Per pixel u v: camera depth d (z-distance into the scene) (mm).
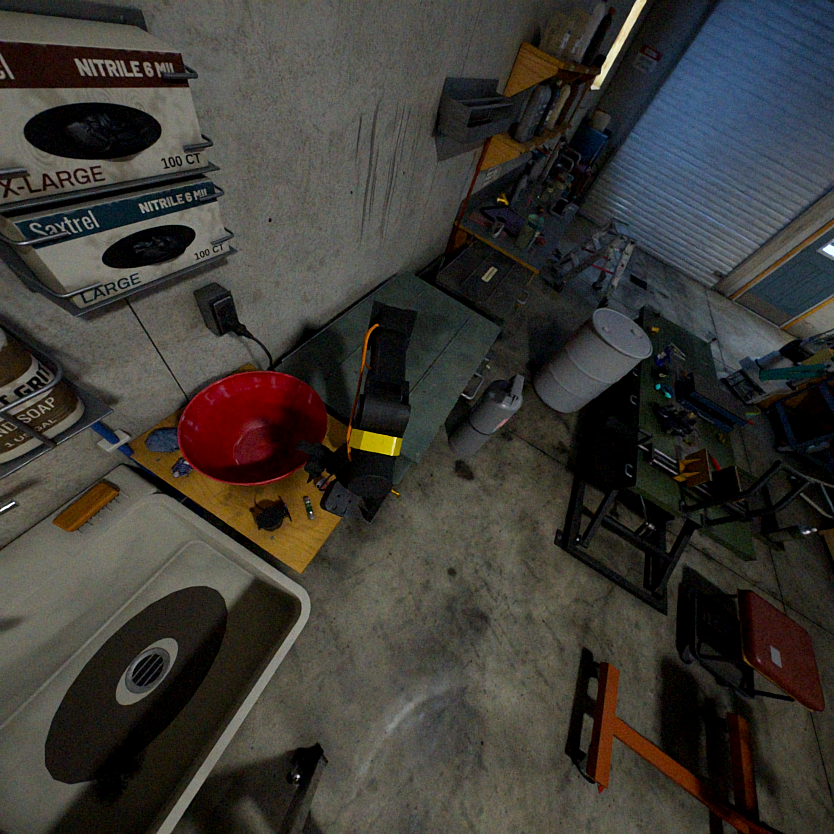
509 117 1349
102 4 337
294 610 891
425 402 1001
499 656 1447
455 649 1411
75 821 613
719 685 1678
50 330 460
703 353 2652
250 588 892
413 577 1522
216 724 735
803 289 4955
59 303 410
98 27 329
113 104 336
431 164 1196
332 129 700
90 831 612
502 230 1821
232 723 539
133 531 693
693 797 1372
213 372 803
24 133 296
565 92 1830
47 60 285
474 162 1581
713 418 2055
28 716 664
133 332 568
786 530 1618
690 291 5076
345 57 628
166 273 484
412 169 1095
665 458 1738
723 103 4105
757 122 4081
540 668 1470
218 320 662
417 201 1269
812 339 2345
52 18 309
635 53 4186
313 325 1104
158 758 684
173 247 457
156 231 440
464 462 1974
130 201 395
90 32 317
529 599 1629
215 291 636
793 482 2874
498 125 1234
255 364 938
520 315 3130
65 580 601
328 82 626
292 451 786
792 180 4257
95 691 708
